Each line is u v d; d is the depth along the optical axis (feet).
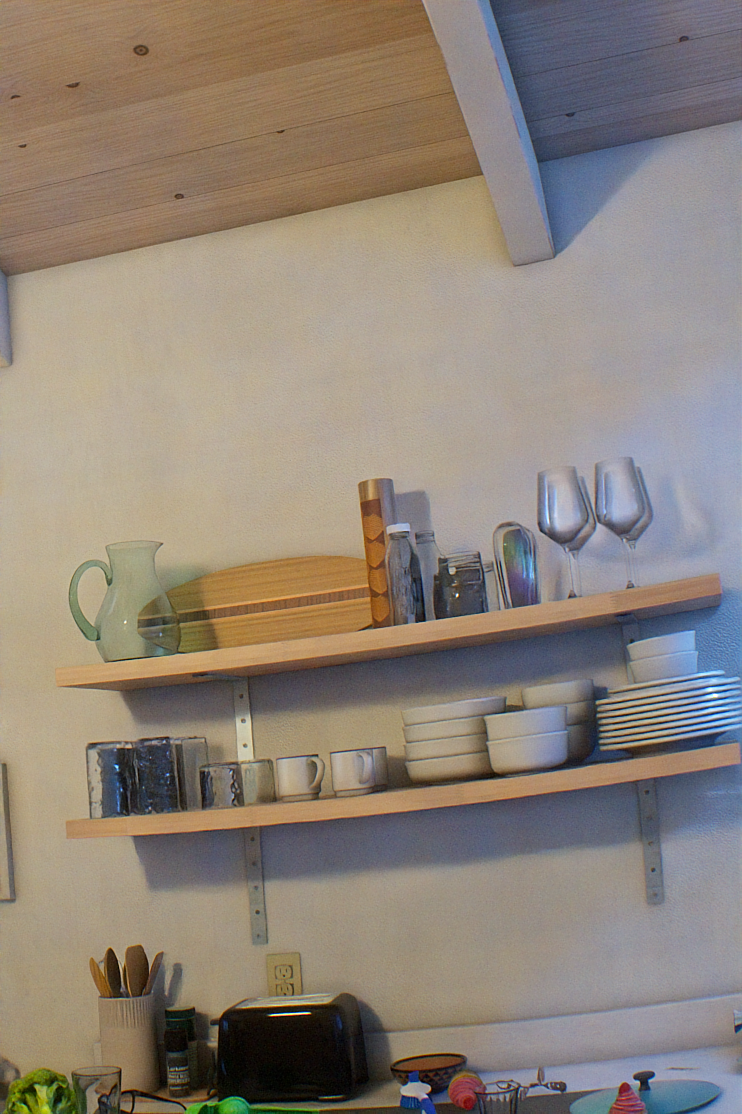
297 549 10.105
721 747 7.626
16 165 10.478
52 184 10.624
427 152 10.042
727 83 9.183
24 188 10.687
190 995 9.569
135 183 10.555
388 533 9.138
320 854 9.476
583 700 8.647
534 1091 7.786
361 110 9.750
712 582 7.894
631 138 9.733
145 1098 8.970
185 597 10.262
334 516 10.053
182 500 10.550
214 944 9.603
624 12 8.769
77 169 10.472
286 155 10.187
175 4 9.075
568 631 9.161
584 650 9.093
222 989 9.490
